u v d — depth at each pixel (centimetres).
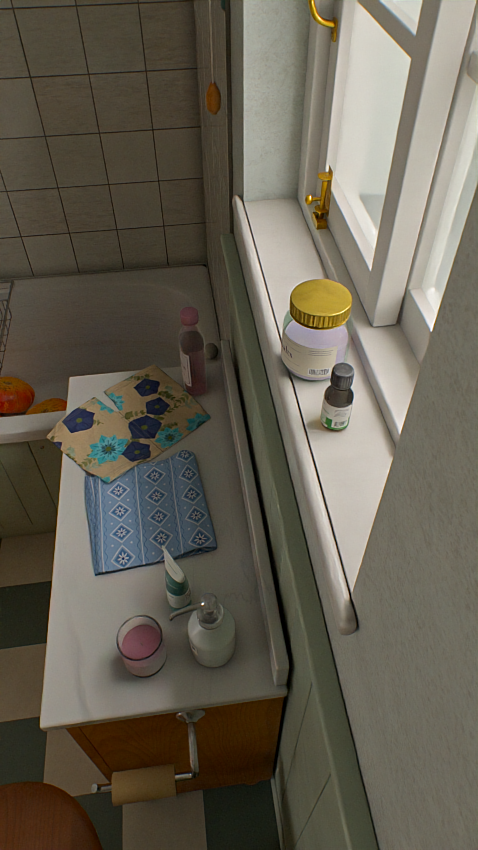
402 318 72.9
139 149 174.9
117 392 131.4
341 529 57.1
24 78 157.6
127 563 103.1
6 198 180.6
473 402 26.6
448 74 52.5
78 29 151.0
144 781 93.1
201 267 204.9
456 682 31.8
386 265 66.9
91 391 132.0
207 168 159.6
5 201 181.3
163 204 188.6
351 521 57.7
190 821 145.8
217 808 147.6
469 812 32.0
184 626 96.4
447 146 57.6
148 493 112.7
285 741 109.1
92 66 157.4
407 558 37.3
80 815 109.0
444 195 61.5
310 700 74.5
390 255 66.0
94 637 95.3
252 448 114.2
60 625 96.7
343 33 74.6
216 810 147.3
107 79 160.2
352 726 58.2
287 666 84.7
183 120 170.5
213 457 119.3
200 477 116.1
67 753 155.9
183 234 197.4
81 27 150.7
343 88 79.4
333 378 60.3
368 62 69.9
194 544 104.0
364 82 71.9
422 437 32.8
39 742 157.7
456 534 29.8
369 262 73.4
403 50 57.0
